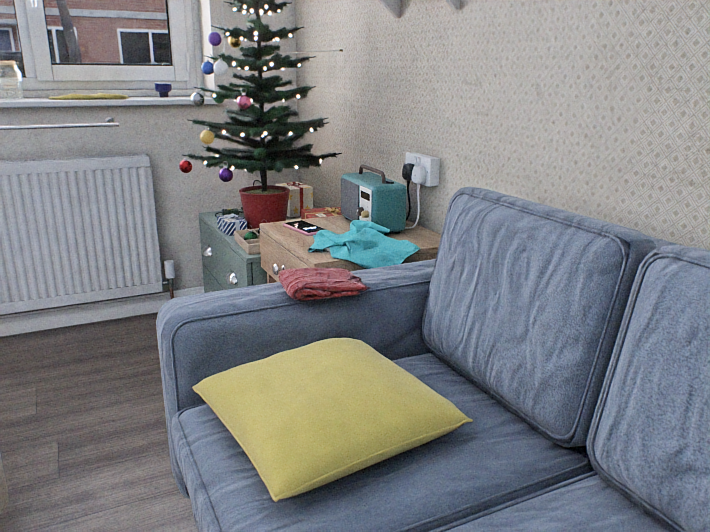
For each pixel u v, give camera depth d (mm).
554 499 946
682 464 828
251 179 2795
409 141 1941
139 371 2232
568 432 1043
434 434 1033
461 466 1021
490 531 880
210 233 2421
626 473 915
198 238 2766
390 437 987
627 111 1192
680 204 1115
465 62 1630
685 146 1091
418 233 1825
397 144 2012
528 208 1159
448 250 1319
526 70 1427
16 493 1589
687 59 1067
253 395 1053
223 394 1090
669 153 1122
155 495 1586
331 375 1085
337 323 1357
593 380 1004
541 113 1402
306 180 2803
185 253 2759
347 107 2315
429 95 1805
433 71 1770
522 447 1090
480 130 1611
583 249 1011
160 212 2657
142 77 2627
